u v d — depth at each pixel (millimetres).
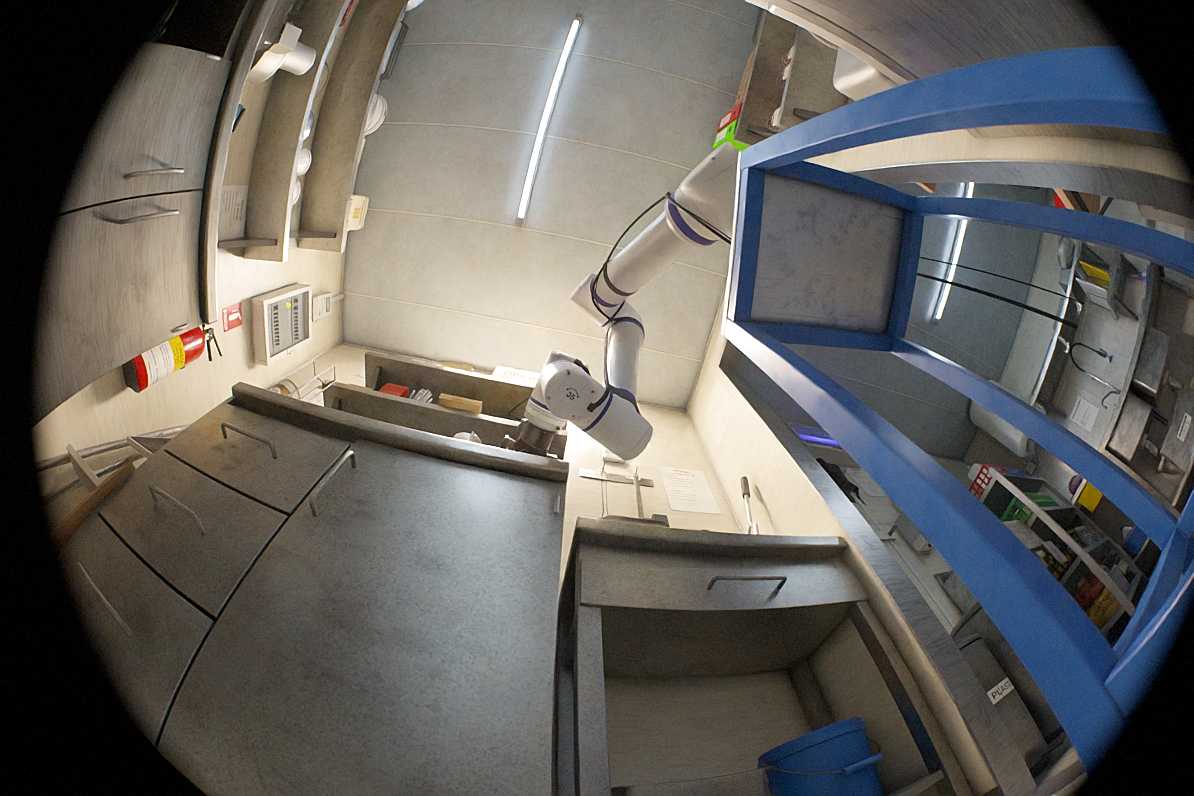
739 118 1336
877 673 579
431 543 496
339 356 1792
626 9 1382
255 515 384
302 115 799
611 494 1412
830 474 1694
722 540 763
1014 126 370
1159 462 729
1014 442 2006
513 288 1962
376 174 1612
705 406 2034
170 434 628
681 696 717
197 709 105
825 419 357
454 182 1702
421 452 682
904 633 562
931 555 1392
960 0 187
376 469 593
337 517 464
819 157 1214
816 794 338
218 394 956
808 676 747
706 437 1934
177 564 229
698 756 569
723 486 1623
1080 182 295
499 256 1888
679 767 540
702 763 552
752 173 538
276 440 543
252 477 440
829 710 653
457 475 655
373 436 660
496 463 703
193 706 104
